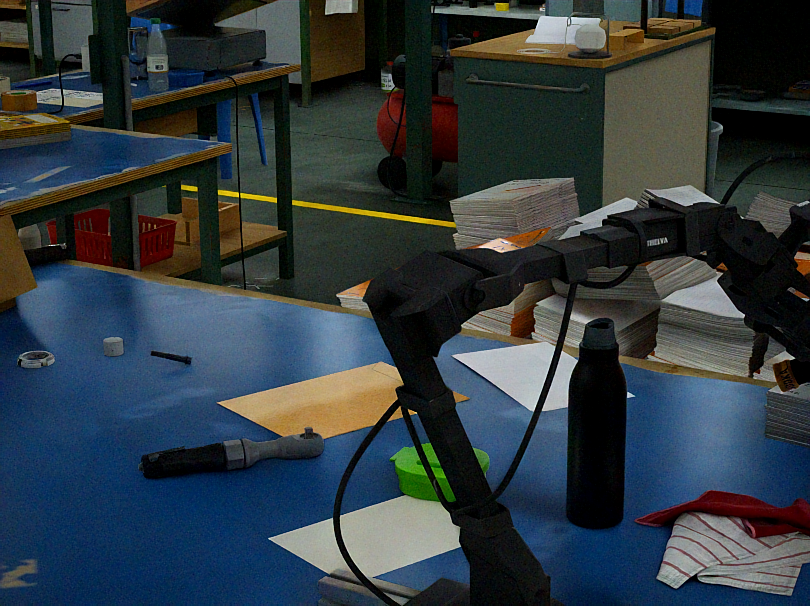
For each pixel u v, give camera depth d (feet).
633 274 9.823
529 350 9.276
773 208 10.973
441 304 4.762
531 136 17.966
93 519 7.185
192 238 19.125
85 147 14.823
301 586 6.557
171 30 19.173
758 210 11.009
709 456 7.793
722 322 9.570
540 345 9.363
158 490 7.478
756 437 8.016
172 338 9.574
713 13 29.358
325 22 31.168
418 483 7.319
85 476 7.641
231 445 7.654
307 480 7.571
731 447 7.897
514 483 7.513
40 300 10.324
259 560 6.784
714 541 6.779
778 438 7.967
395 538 6.969
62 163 14.185
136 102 17.038
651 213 5.329
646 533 6.992
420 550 6.856
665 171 19.168
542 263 5.026
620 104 17.900
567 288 10.308
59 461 7.817
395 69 24.131
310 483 7.537
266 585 6.568
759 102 27.686
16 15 37.488
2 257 9.901
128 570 6.708
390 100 24.282
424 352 4.870
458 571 6.669
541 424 8.211
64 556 6.837
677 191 12.012
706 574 6.554
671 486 7.462
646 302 10.488
